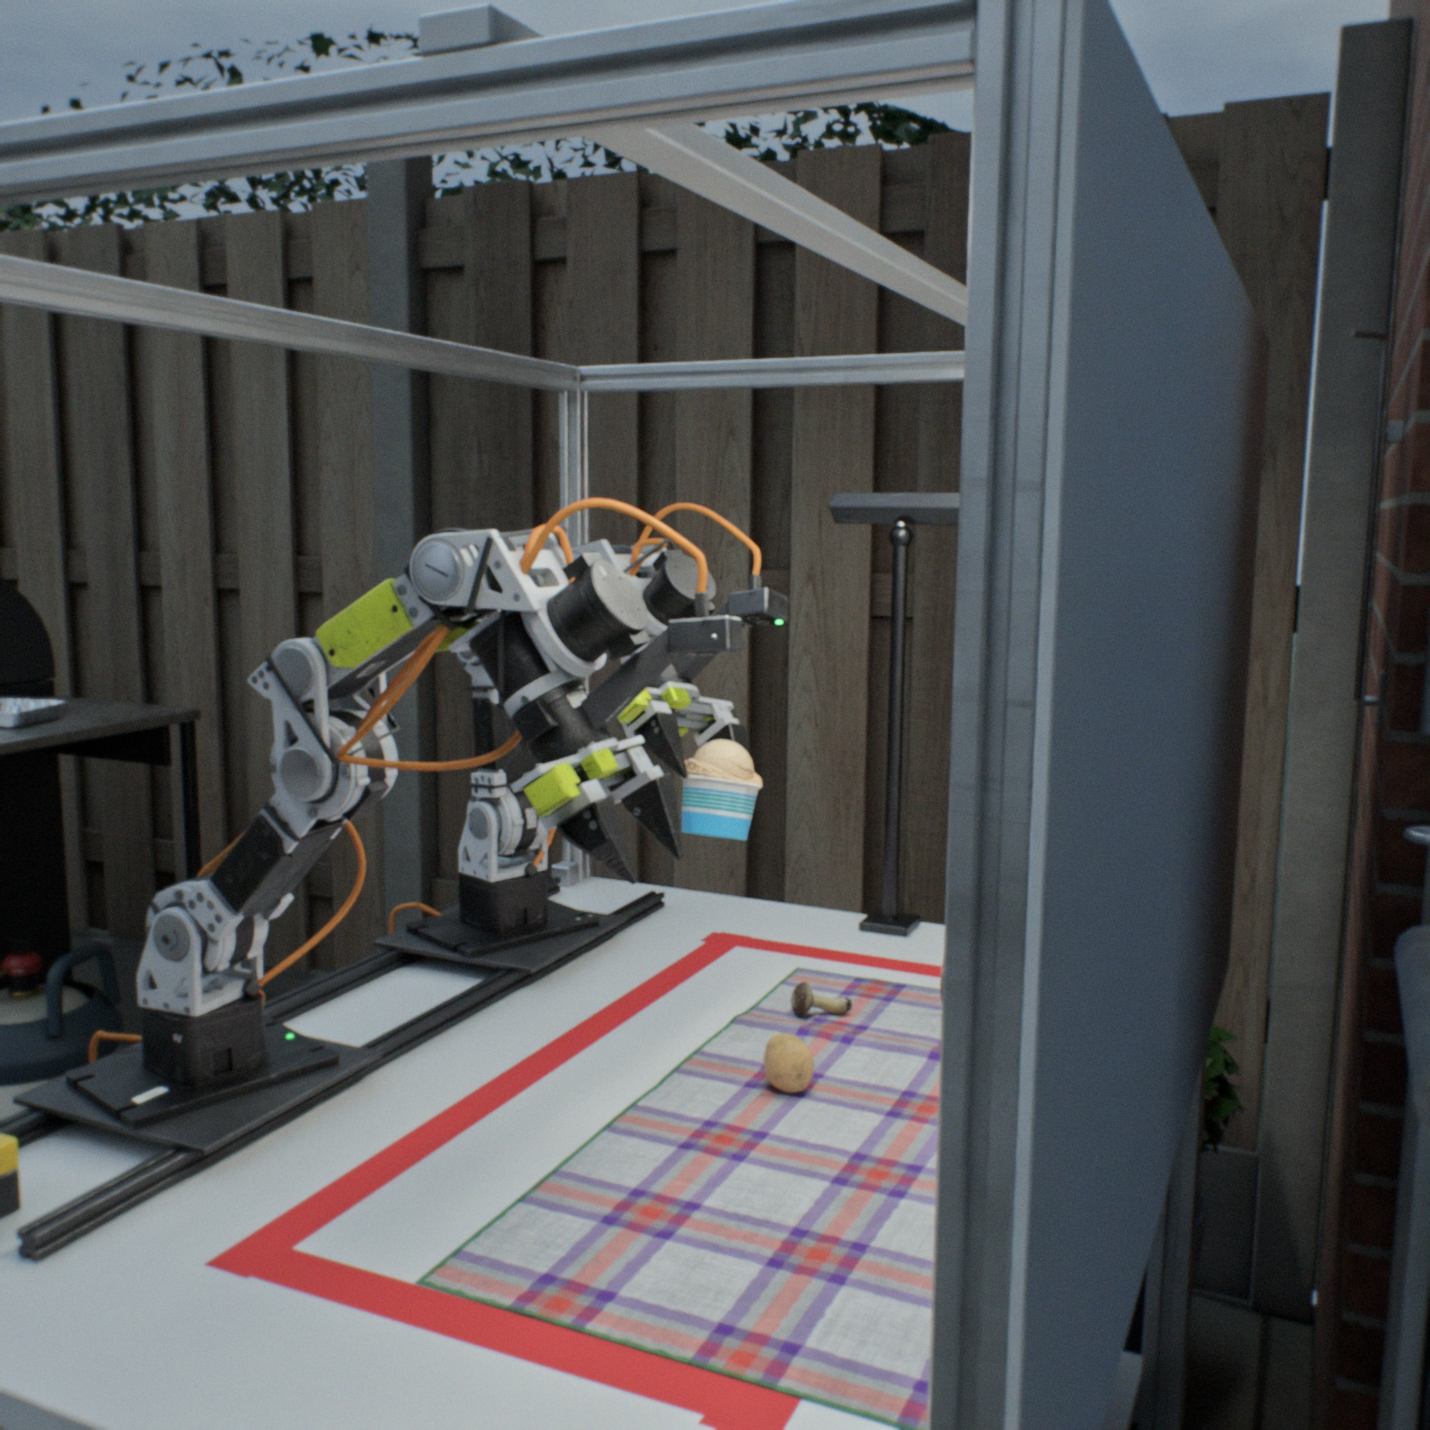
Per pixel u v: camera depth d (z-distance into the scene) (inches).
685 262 90.47
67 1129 43.11
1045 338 18.12
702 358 90.85
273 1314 33.34
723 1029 51.86
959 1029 19.86
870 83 18.98
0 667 96.30
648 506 95.38
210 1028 43.24
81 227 112.01
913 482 87.37
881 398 87.53
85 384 114.05
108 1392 30.35
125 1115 40.99
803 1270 35.43
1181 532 31.50
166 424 110.93
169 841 117.80
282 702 39.75
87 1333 32.51
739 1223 37.73
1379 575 66.84
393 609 38.09
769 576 91.49
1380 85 72.18
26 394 117.01
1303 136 74.59
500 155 127.34
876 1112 44.80
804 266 87.15
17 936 99.07
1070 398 18.34
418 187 99.22
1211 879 47.26
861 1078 47.49
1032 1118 19.58
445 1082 46.92
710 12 19.52
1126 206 21.40
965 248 82.84
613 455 94.50
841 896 91.65
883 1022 52.73
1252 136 75.62
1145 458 25.27
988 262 18.31
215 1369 31.20
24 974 90.40
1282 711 78.77
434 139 22.08
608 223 92.42
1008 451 18.77
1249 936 81.11
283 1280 34.79
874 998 55.32
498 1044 50.29
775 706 93.32
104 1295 34.08
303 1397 30.25
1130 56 20.78
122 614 115.65
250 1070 44.35
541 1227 37.43
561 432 69.35
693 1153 41.77
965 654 19.12
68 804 121.30
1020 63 18.07
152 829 118.11
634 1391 30.54
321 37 129.53
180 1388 30.51
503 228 95.80
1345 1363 47.69
